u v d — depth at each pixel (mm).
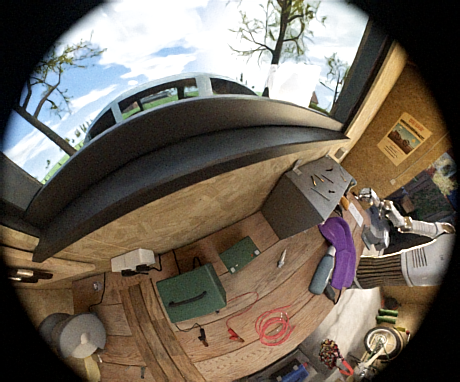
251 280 297
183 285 202
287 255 339
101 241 117
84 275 169
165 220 179
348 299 548
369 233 287
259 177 219
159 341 130
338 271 252
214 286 206
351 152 895
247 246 290
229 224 413
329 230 371
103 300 163
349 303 505
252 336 174
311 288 228
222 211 271
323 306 194
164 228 200
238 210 325
